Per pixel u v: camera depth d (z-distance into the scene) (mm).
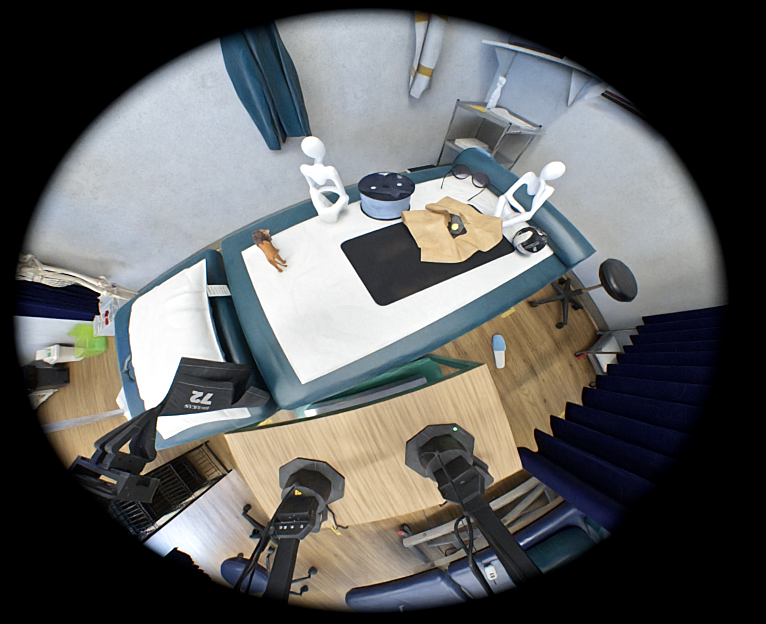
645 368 429
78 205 403
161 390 283
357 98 652
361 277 445
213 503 783
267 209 1224
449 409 443
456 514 775
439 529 653
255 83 377
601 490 240
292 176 1044
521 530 437
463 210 489
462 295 434
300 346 410
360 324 420
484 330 1116
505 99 678
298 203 1303
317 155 290
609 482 225
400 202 429
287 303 437
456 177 546
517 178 458
